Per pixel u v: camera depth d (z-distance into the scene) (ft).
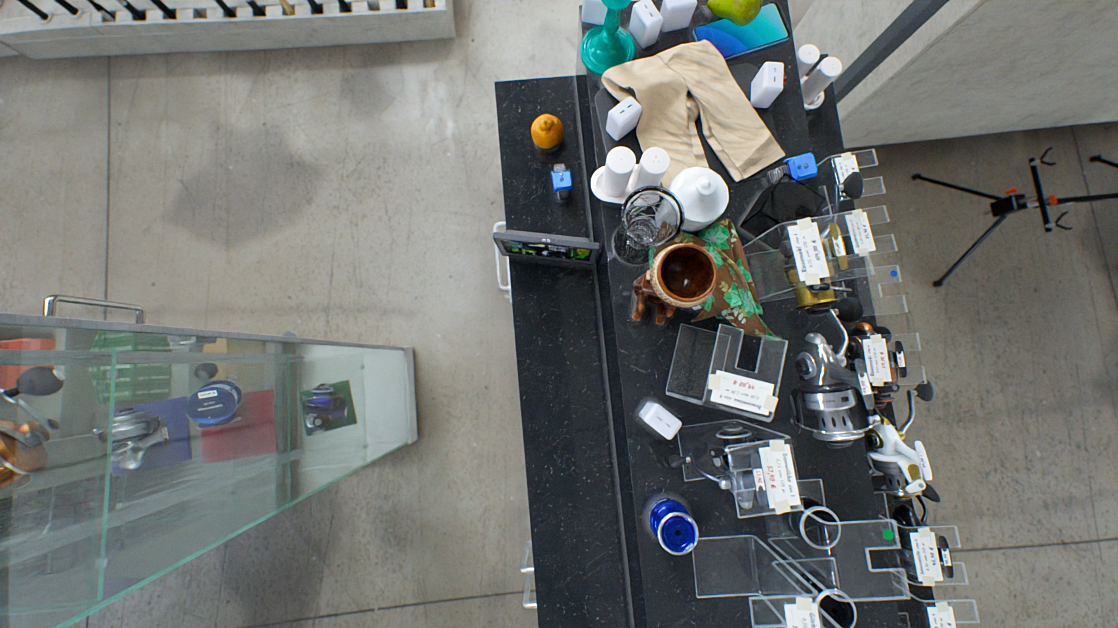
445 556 5.246
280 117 5.918
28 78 5.932
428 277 5.669
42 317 1.640
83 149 5.822
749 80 2.507
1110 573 5.329
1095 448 5.508
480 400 5.481
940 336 5.657
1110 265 5.800
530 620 5.170
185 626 5.127
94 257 5.647
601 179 2.395
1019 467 5.466
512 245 2.746
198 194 5.768
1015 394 5.577
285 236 5.713
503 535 5.284
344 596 5.179
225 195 5.772
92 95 5.916
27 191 5.742
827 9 5.075
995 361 5.626
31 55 5.883
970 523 5.376
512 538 5.281
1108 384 5.608
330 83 5.989
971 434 5.507
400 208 5.780
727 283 2.078
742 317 2.069
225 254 5.673
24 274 5.609
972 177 5.932
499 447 5.412
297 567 5.213
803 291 1.902
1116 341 5.677
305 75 5.998
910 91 4.565
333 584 5.194
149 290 5.603
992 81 4.567
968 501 5.407
